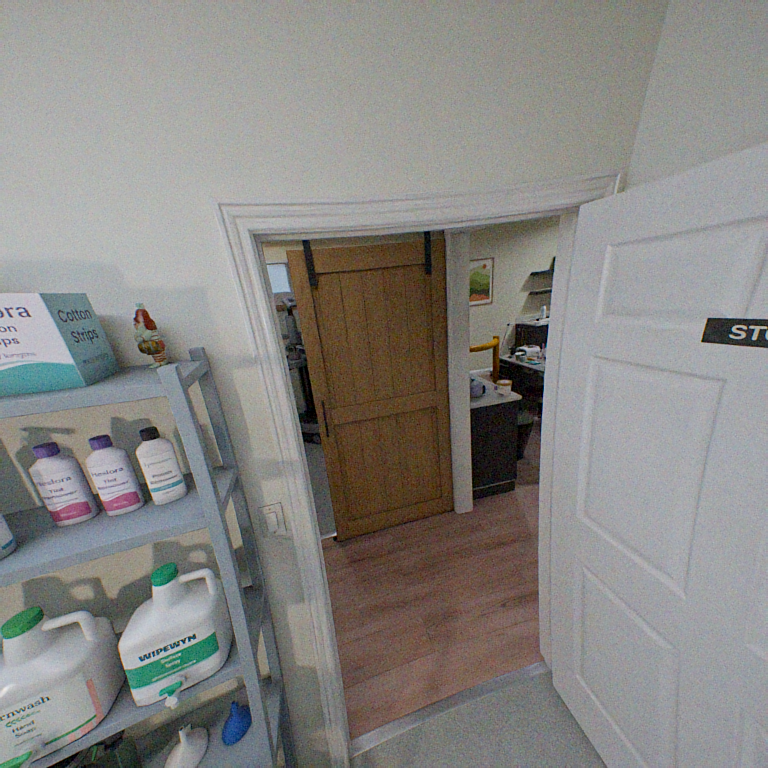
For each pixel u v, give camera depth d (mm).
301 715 1432
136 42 781
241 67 824
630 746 1410
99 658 899
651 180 1068
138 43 782
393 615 2134
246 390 1014
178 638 890
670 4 1020
